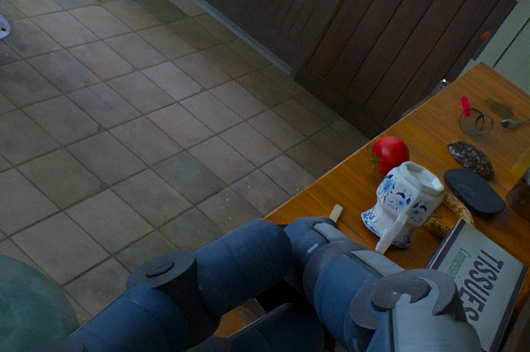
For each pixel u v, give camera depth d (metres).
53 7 2.998
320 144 3.120
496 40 1.977
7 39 2.695
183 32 3.322
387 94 3.253
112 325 0.150
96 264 2.086
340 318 0.152
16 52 2.663
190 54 3.204
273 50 3.538
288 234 0.190
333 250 0.171
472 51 3.020
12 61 2.614
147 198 2.386
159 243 2.257
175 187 2.489
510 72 1.981
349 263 0.160
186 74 3.069
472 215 1.247
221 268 0.166
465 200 1.237
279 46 3.517
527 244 1.256
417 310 0.133
